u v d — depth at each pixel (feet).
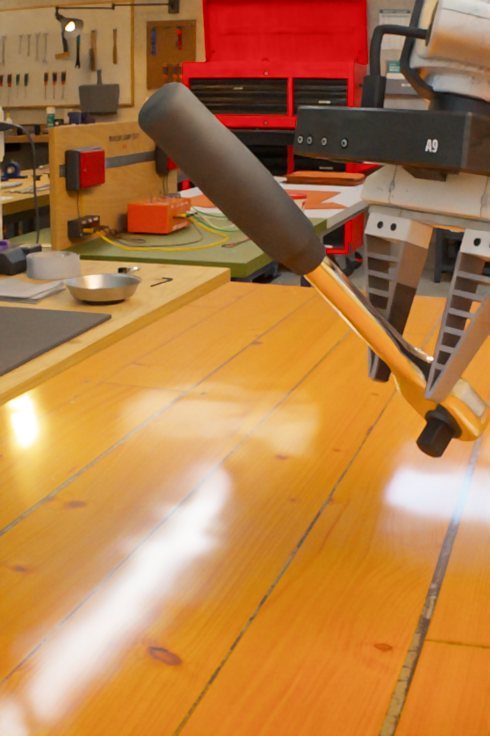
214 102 22.330
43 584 1.797
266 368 3.245
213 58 22.276
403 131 1.436
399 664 1.536
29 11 23.349
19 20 23.493
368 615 1.695
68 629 1.641
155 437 2.595
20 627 1.641
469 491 2.235
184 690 1.469
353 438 2.591
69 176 7.876
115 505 2.162
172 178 10.214
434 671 1.512
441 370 1.594
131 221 8.793
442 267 20.469
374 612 1.705
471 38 1.349
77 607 1.717
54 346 4.883
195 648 1.591
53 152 7.695
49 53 23.473
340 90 19.964
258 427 2.677
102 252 7.839
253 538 2.005
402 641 1.606
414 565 1.880
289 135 19.138
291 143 19.168
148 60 22.743
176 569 1.869
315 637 1.625
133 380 3.104
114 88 22.882
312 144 1.617
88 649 1.580
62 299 6.063
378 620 1.677
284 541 1.991
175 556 1.923
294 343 3.566
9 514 2.102
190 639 1.618
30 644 1.588
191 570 1.866
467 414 1.649
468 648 1.576
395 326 1.697
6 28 23.657
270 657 1.564
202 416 2.765
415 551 1.939
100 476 2.326
